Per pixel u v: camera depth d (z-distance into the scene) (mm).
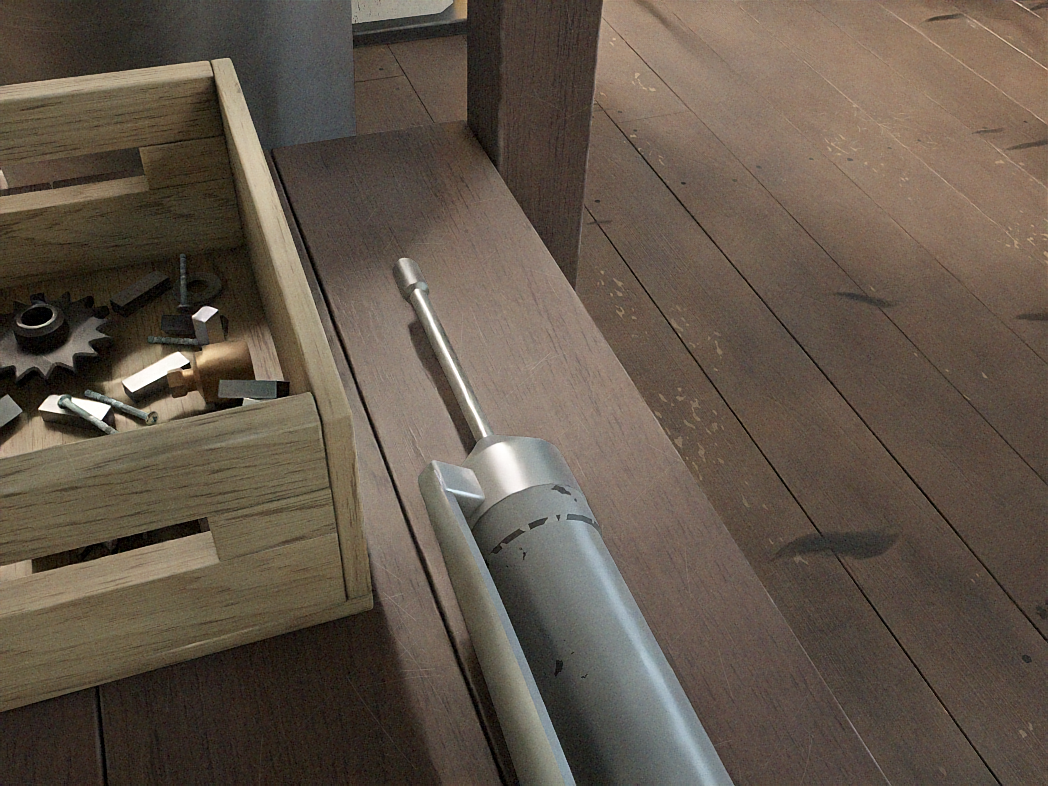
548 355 609
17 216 587
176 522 393
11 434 531
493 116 742
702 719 445
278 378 569
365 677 453
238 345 538
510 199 725
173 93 571
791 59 1335
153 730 432
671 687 399
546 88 729
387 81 1252
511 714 376
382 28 1305
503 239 690
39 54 773
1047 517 796
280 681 450
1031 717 674
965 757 651
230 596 434
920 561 761
